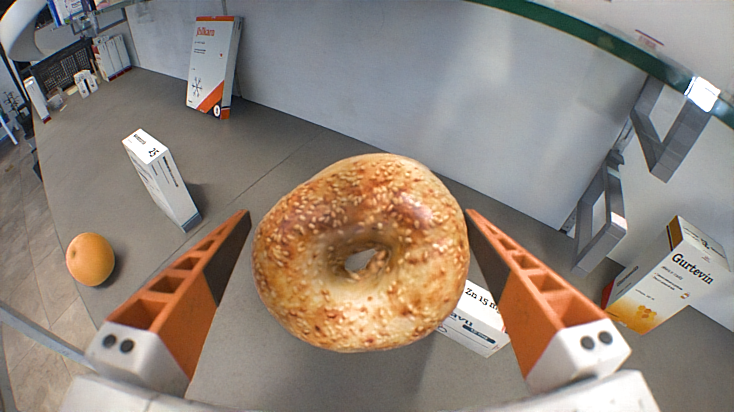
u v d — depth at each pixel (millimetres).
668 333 257
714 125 166
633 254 320
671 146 140
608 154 274
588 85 248
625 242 321
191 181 424
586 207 317
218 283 93
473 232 119
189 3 498
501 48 284
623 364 241
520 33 260
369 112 454
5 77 2233
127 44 815
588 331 58
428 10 300
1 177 1792
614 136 260
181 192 325
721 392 178
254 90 574
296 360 262
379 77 402
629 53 67
